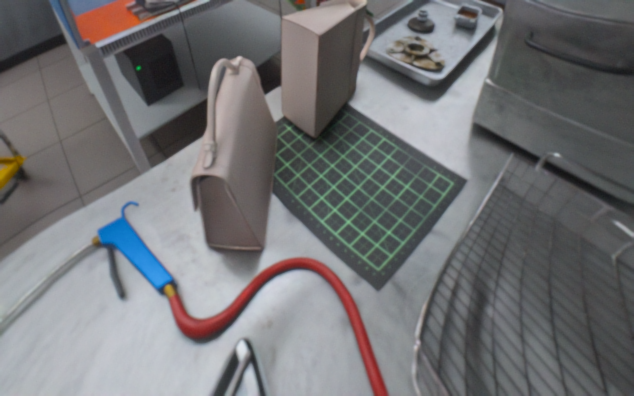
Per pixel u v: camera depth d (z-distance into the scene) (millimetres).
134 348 333
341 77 572
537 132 443
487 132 530
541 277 359
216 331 323
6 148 1687
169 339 331
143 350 330
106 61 1972
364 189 473
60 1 1000
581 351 332
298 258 388
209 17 2331
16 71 2365
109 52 1132
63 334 355
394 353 312
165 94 1645
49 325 363
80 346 345
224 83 452
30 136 1769
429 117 579
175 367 319
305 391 301
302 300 348
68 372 338
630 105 365
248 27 2160
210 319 328
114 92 1236
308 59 496
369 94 643
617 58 352
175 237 435
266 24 2172
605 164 405
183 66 1856
